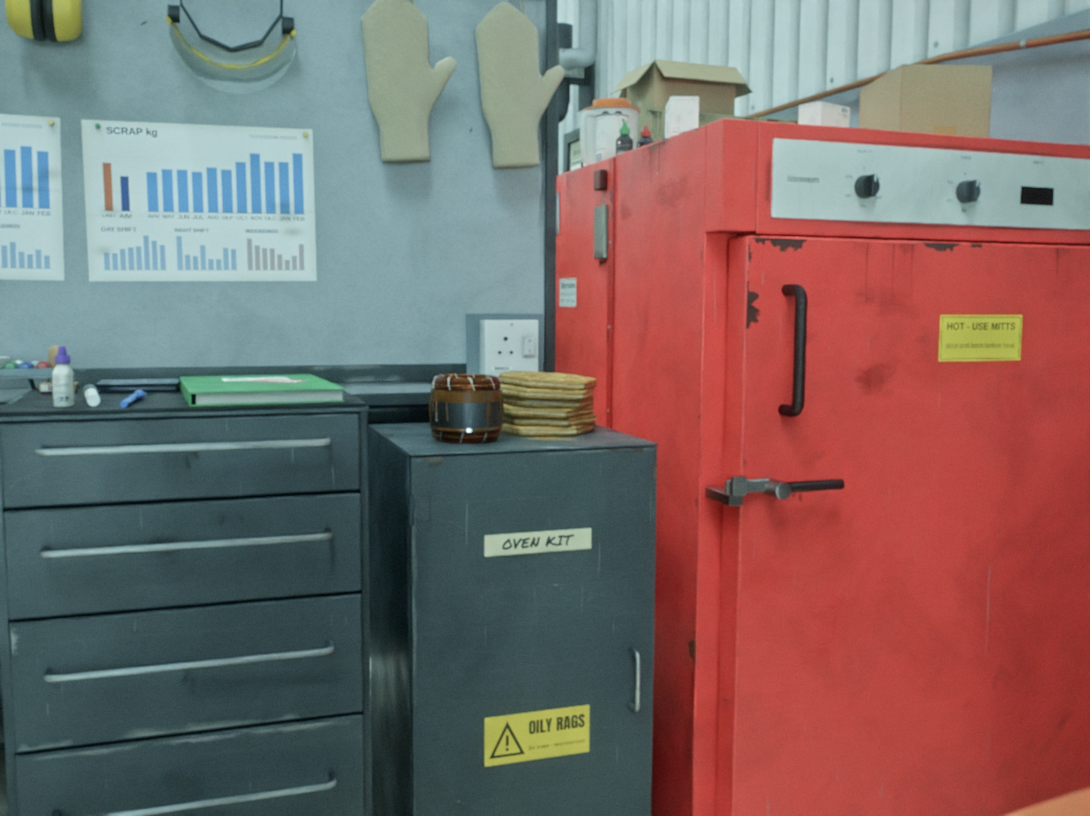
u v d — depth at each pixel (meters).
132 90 1.922
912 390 1.986
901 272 1.952
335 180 2.057
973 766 2.123
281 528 1.442
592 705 1.805
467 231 2.154
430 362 2.154
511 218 2.182
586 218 2.452
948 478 2.033
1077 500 2.147
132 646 1.392
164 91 1.940
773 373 1.882
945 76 2.219
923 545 2.028
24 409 1.353
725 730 1.958
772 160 1.852
